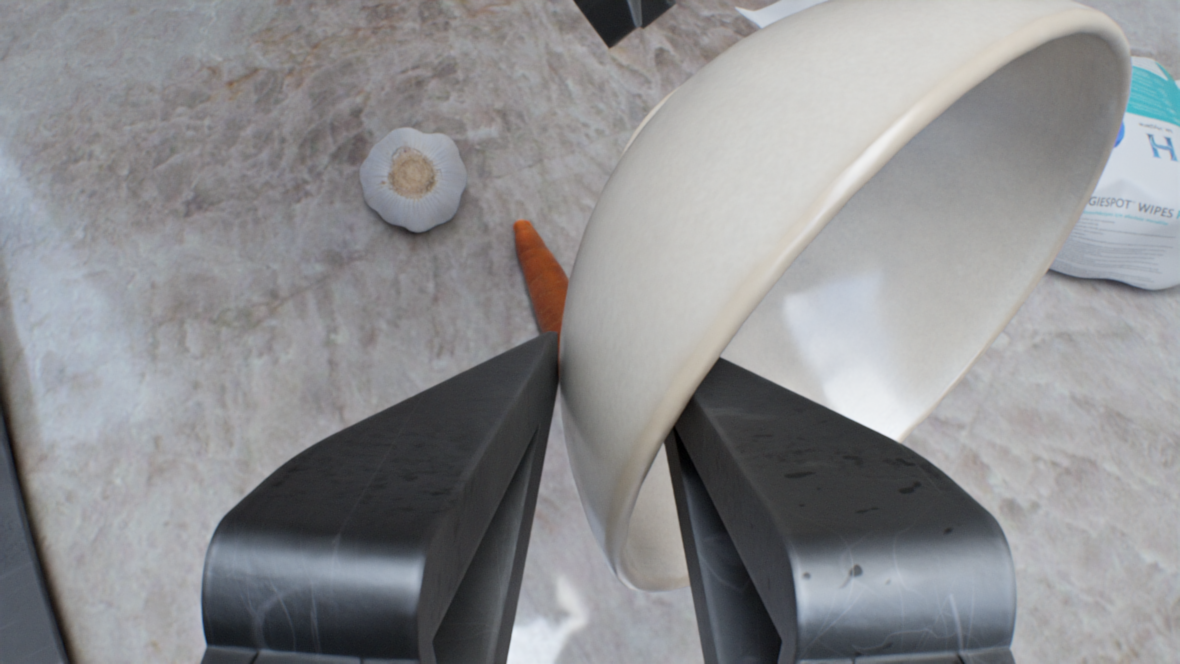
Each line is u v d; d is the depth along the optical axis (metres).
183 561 0.358
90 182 0.459
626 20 0.159
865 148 0.100
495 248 0.445
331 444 0.093
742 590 0.110
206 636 0.072
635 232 0.122
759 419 0.101
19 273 0.427
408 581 0.071
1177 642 0.350
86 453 0.380
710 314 0.106
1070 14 0.110
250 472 0.380
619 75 0.510
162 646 0.338
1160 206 0.395
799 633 0.069
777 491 0.082
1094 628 0.354
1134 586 0.364
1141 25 0.571
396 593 0.071
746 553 0.087
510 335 0.420
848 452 0.090
